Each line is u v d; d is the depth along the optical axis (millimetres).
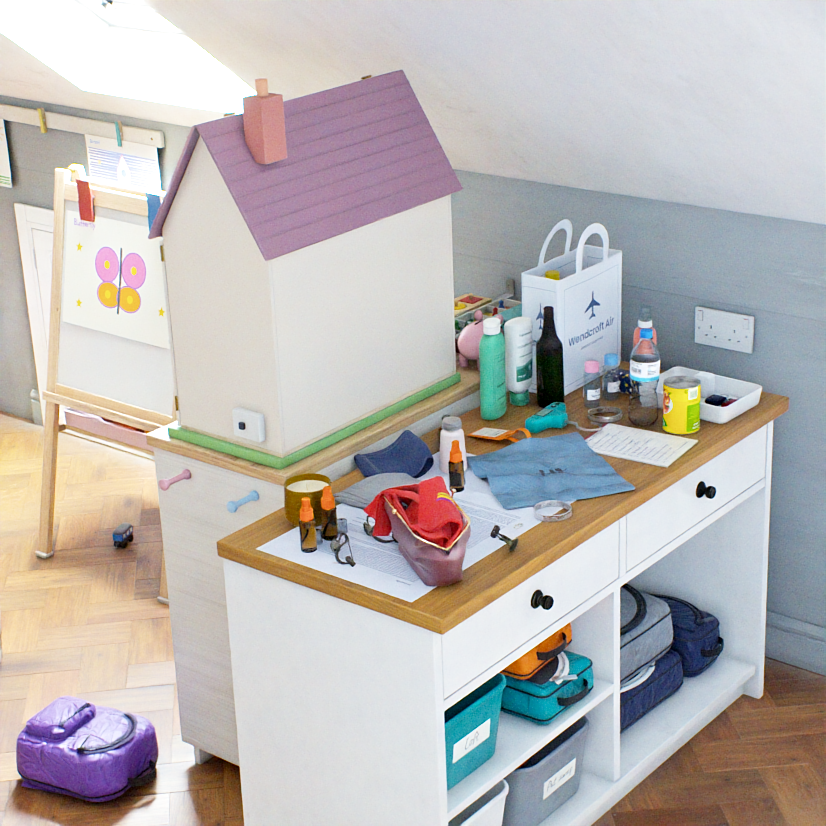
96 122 5161
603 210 4157
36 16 4818
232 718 3769
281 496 3445
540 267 3860
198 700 3824
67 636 4479
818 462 4014
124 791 3794
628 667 3771
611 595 3483
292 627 3206
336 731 3221
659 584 4158
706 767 3834
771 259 3919
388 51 3757
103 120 5163
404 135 3626
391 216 3551
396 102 3644
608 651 3535
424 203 3599
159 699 4175
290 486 3306
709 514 3711
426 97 3952
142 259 4534
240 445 3506
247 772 3428
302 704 3258
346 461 3552
